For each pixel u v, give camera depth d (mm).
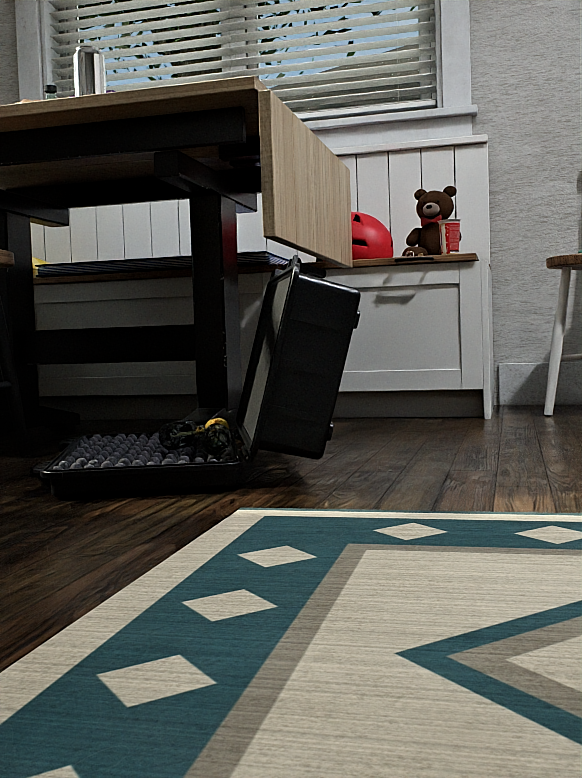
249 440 1456
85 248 3141
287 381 1351
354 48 2924
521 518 1068
